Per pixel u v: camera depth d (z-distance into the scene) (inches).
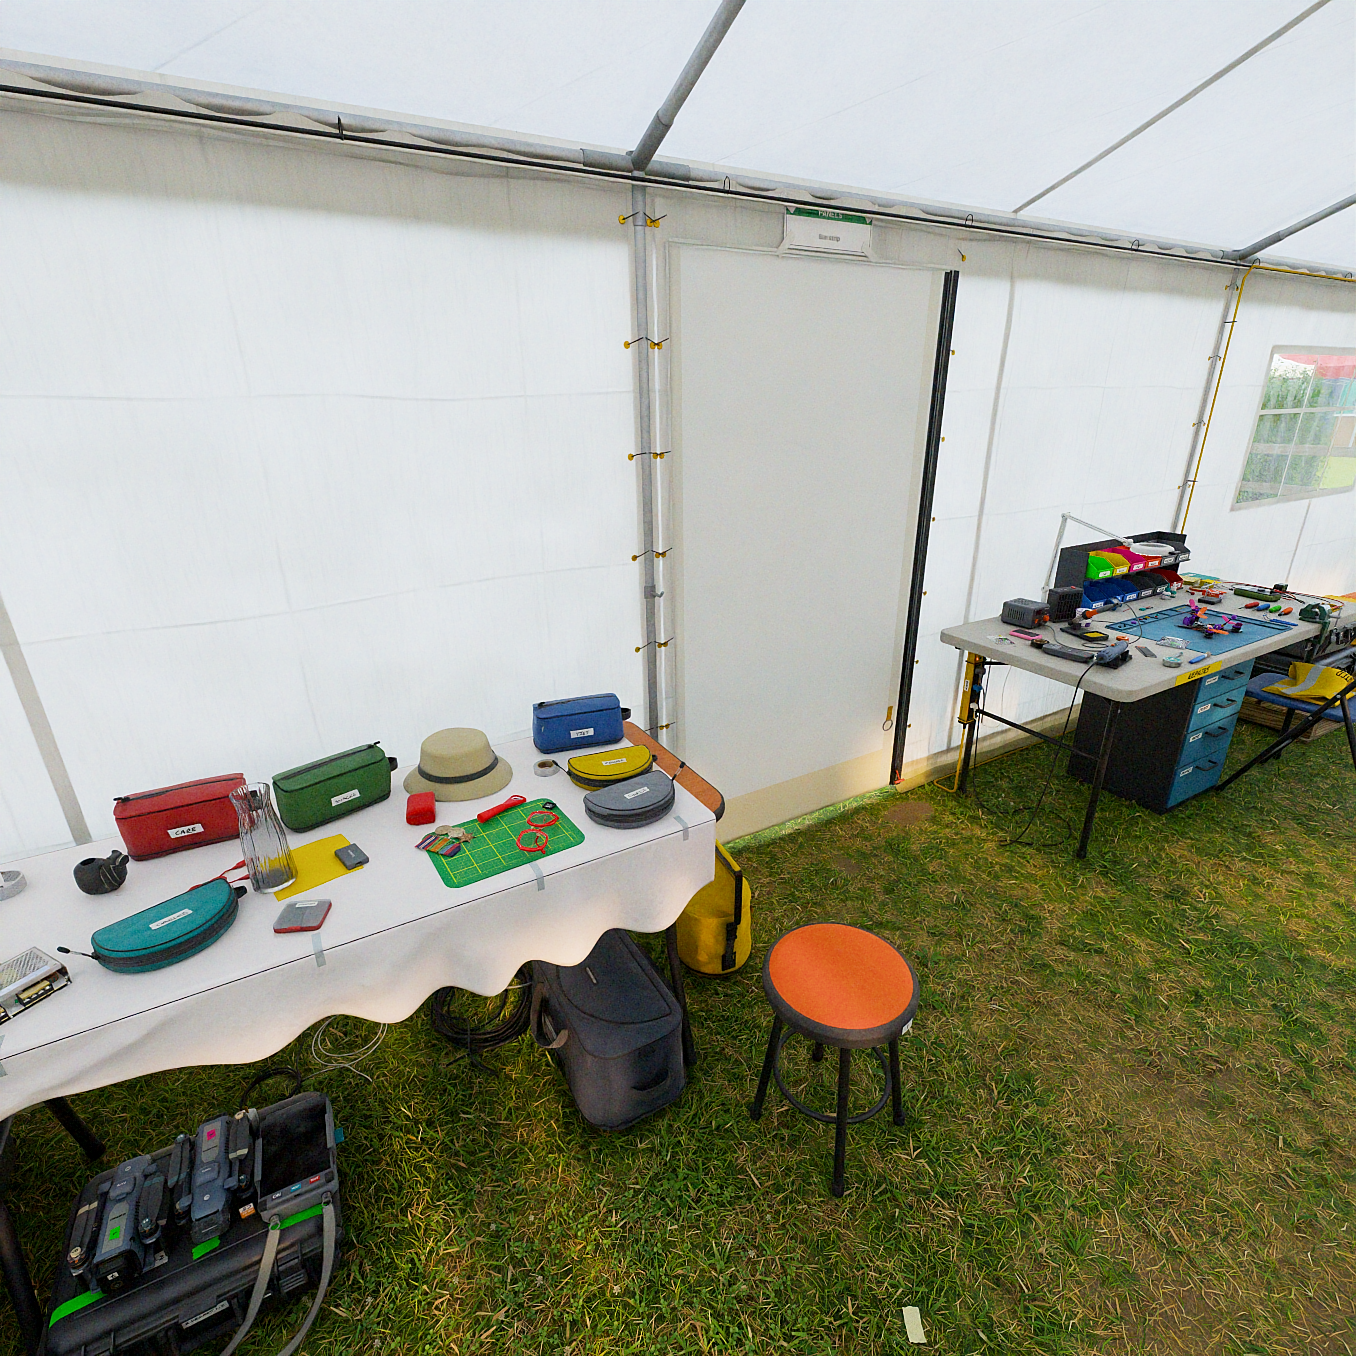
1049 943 88.21
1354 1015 76.75
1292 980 82.09
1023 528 118.37
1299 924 90.67
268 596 66.24
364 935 49.75
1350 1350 50.44
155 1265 50.24
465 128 63.90
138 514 59.58
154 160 53.50
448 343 67.15
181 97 53.07
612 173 68.53
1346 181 108.79
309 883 54.75
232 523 63.09
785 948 63.07
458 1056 74.24
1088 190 95.77
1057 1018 77.61
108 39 49.95
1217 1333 51.47
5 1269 47.69
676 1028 65.59
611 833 60.54
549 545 78.39
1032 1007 79.05
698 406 82.11
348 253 61.38
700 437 83.48
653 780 64.84
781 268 81.90
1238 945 87.40
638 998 68.38
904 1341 50.85
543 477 75.78
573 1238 57.95
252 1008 47.11
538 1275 54.99
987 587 118.47
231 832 59.89
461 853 58.00
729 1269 55.72
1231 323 129.92
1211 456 140.72
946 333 97.08
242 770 69.97
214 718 67.26
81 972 46.55
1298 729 109.85
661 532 84.83
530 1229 58.55
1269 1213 58.91
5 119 49.17
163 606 62.44
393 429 67.26
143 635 62.39
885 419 96.56
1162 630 109.40
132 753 64.86
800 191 79.81
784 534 94.08
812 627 101.78
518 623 79.46
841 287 86.73
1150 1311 52.76
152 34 50.15
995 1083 70.40
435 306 65.65
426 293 64.95
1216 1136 65.06
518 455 73.77
